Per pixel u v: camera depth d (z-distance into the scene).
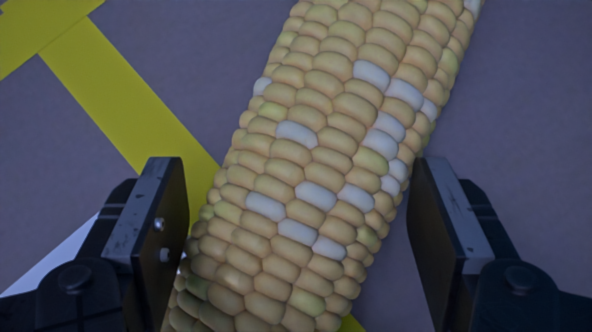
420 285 0.144
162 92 0.160
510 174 0.151
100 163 0.155
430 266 0.105
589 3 0.163
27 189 0.154
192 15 0.166
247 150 0.115
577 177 0.150
